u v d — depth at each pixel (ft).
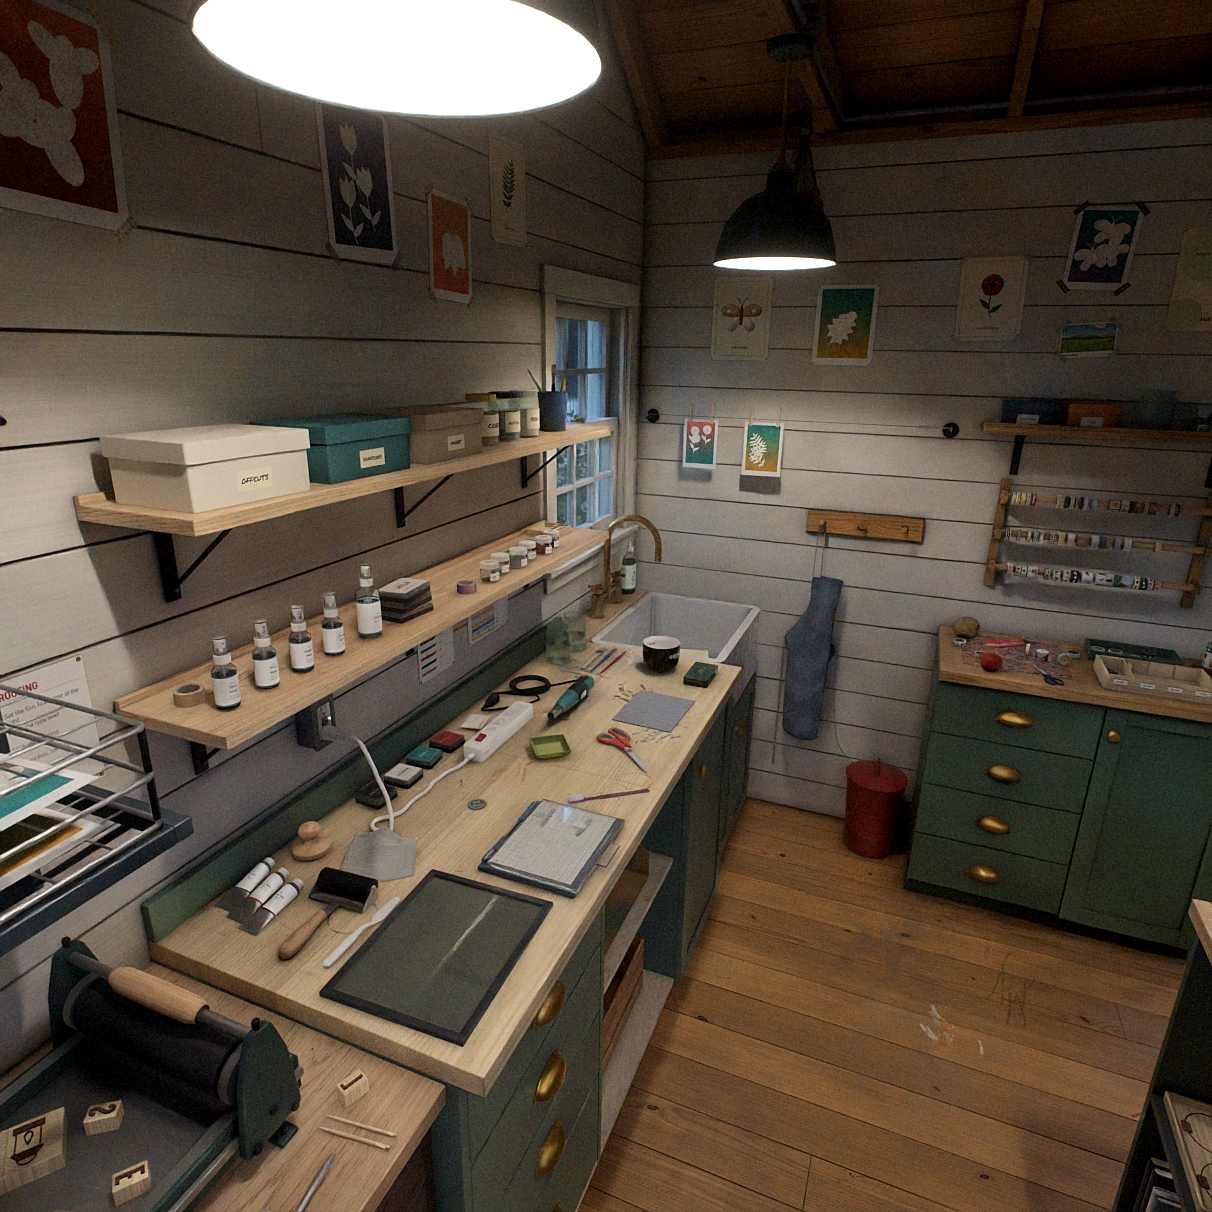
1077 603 8.494
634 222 8.869
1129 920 7.866
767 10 5.280
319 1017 3.628
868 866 9.341
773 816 10.317
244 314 4.083
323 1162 3.073
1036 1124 6.237
